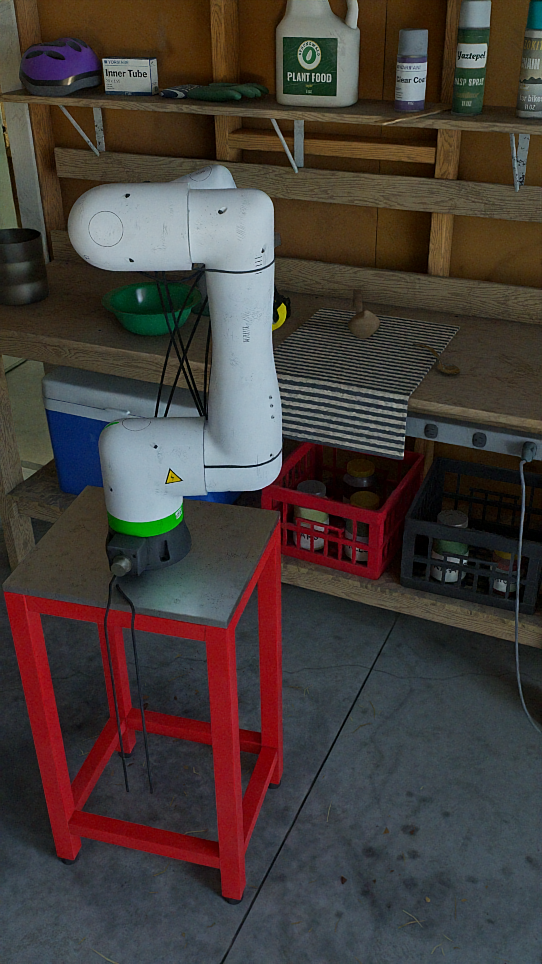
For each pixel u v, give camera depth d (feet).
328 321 7.563
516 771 7.075
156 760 7.217
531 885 6.227
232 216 4.213
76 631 8.577
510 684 7.896
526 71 6.224
